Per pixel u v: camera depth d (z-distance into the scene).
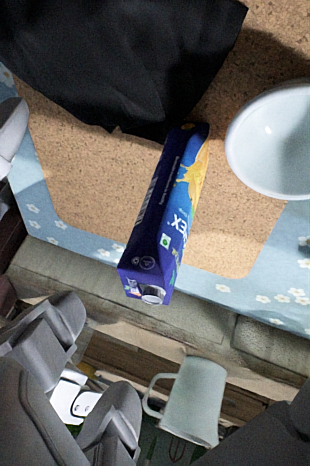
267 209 0.394
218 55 0.266
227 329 0.629
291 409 0.070
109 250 0.609
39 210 0.585
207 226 0.455
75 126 0.397
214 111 0.320
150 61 0.299
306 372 0.598
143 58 0.299
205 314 0.637
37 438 0.075
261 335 0.625
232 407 1.685
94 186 0.472
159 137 0.350
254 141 0.303
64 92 0.330
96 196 0.489
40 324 0.138
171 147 0.317
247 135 0.294
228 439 0.071
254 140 0.302
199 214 0.442
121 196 0.469
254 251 0.462
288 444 0.063
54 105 0.383
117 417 0.170
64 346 0.164
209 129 0.335
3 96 0.405
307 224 0.396
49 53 0.301
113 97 0.322
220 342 0.614
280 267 0.477
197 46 0.268
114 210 0.500
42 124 0.413
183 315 0.633
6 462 0.062
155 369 1.746
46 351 0.131
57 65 0.310
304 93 0.234
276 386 0.608
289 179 0.306
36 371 0.124
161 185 0.290
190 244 0.501
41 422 0.080
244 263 0.491
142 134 0.358
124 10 0.257
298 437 0.068
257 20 0.251
